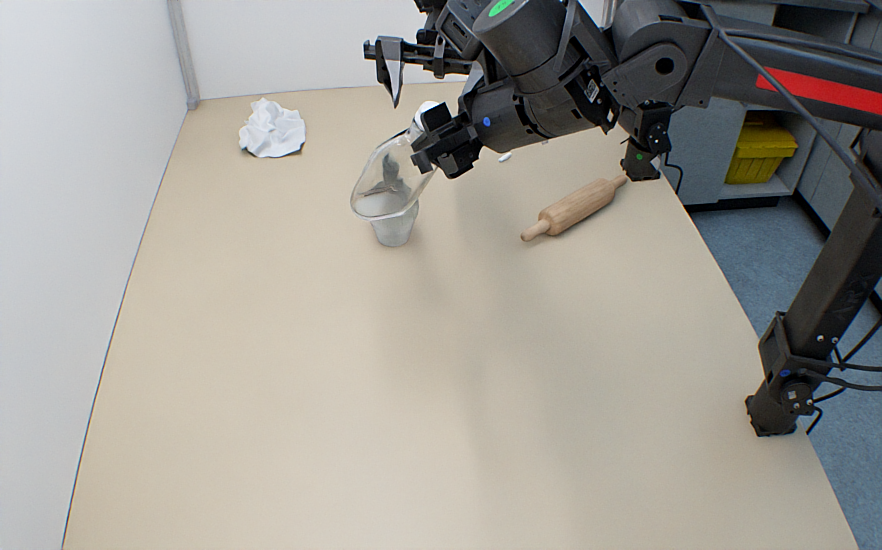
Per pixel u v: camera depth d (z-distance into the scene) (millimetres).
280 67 1220
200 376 750
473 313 827
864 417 1604
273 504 632
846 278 508
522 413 716
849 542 574
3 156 542
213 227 952
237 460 668
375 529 614
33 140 603
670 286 862
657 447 679
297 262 896
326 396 733
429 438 693
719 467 656
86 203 739
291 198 1002
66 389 647
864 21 1719
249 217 969
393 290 857
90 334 727
